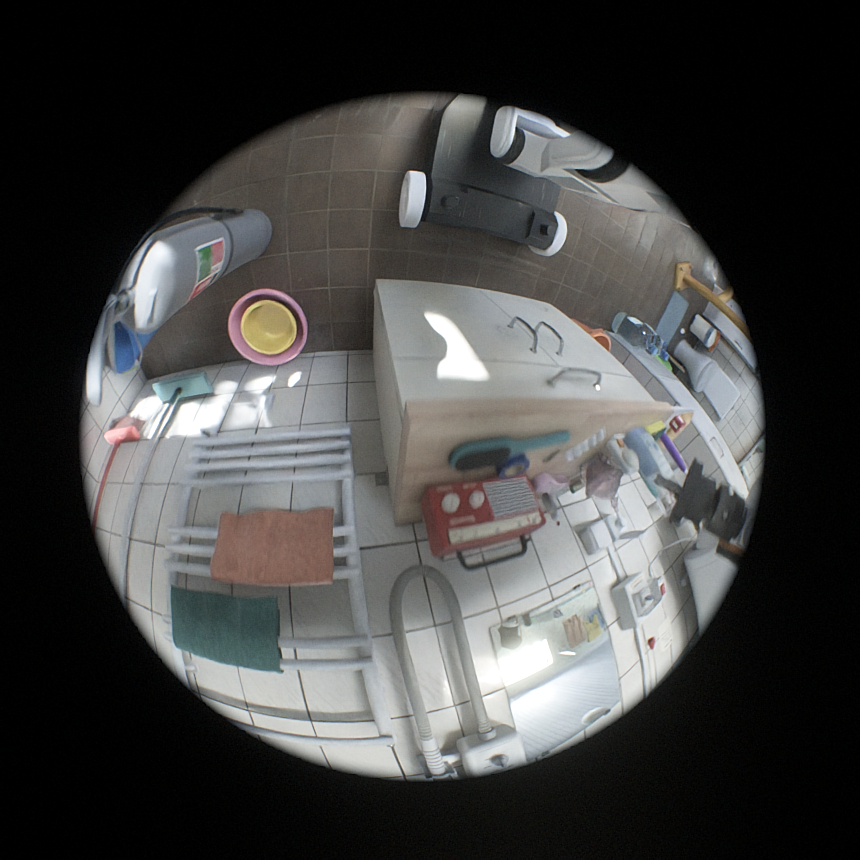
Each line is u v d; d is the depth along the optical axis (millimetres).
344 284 809
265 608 320
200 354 814
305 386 853
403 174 518
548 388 438
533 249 727
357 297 865
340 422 764
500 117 222
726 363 1039
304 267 712
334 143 366
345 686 315
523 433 359
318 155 389
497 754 170
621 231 679
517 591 499
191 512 472
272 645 279
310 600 427
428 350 454
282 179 421
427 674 358
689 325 1182
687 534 623
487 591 495
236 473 582
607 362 621
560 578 524
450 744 232
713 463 591
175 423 638
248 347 815
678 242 616
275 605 327
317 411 780
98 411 382
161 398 655
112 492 379
